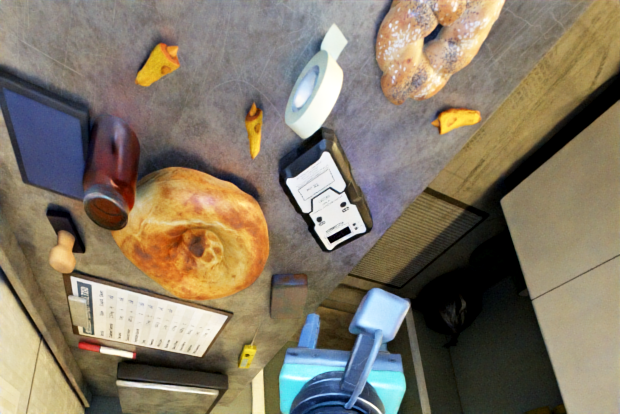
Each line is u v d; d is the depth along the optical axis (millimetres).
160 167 363
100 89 293
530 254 1107
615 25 841
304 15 251
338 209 395
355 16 252
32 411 634
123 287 560
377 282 1830
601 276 924
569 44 875
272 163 361
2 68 278
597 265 934
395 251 1596
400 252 1603
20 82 282
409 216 1398
